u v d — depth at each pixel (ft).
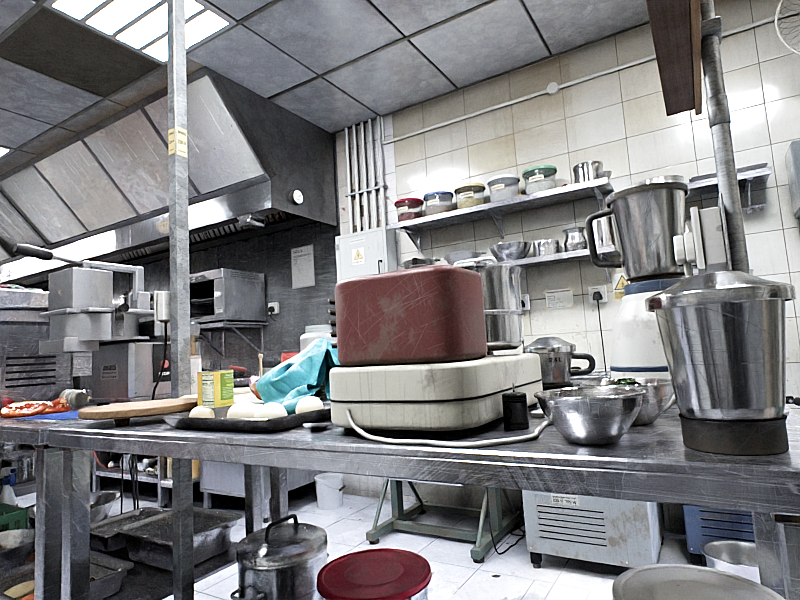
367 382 2.318
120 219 12.837
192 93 9.583
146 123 10.474
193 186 11.139
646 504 6.360
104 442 3.196
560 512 6.900
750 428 1.558
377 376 2.291
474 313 2.366
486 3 7.908
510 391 2.529
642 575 3.216
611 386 2.144
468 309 2.310
